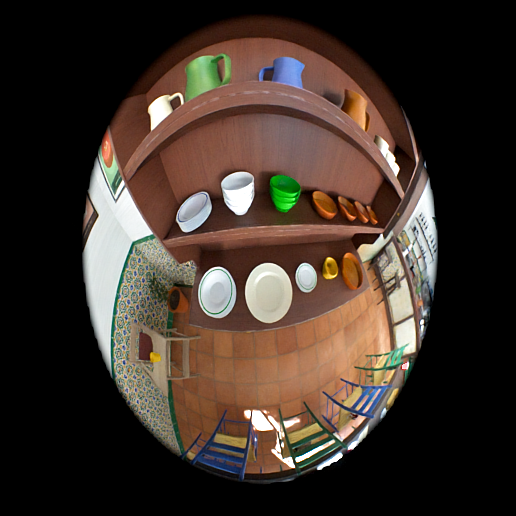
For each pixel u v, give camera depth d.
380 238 0.875
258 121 0.243
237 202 0.305
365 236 0.566
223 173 0.366
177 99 0.105
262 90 0.087
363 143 0.107
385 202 0.304
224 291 0.521
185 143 0.237
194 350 0.947
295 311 0.513
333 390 0.582
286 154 0.331
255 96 0.094
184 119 0.091
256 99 0.098
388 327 0.649
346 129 0.105
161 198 0.280
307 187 0.434
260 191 0.446
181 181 0.338
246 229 0.320
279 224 0.323
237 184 0.355
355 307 1.142
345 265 0.624
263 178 0.403
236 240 0.668
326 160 0.327
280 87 0.081
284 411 0.574
